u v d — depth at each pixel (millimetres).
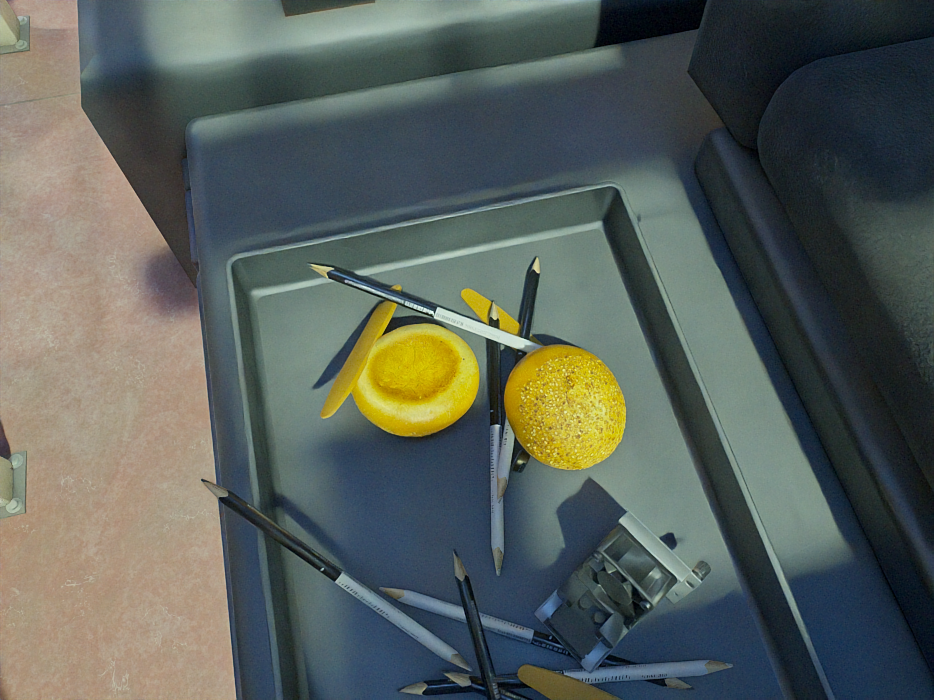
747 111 479
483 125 578
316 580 426
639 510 445
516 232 522
